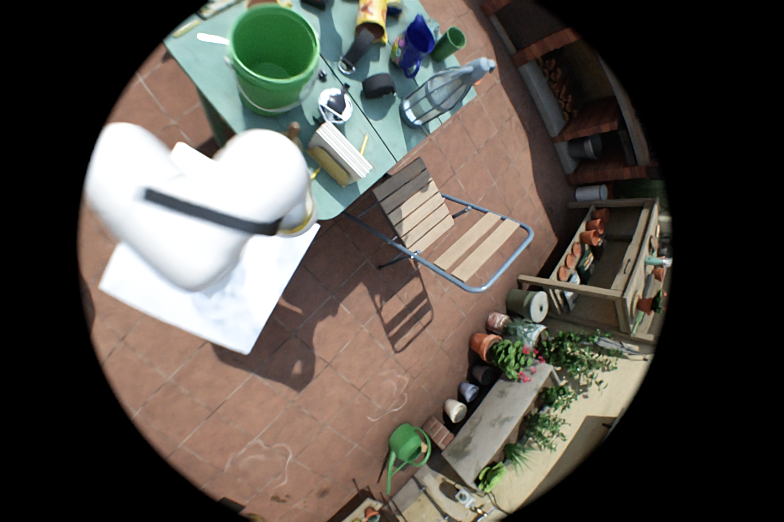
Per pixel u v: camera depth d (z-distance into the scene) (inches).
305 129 26.26
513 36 73.78
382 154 30.15
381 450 68.16
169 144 43.38
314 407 59.03
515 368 67.78
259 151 7.82
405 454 62.84
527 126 84.71
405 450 63.30
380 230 63.18
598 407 57.15
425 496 66.81
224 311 24.34
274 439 55.30
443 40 29.10
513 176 82.60
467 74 21.89
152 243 7.19
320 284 57.73
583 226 84.92
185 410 47.01
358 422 64.36
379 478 68.74
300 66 22.49
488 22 74.89
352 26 27.35
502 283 83.56
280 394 55.45
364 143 28.82
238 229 7.88
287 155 8.27
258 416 53.56
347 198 28.74
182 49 20.47
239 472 51.99
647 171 69.06
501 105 78.58
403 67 29.14
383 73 25.97
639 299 57.70
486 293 80.60
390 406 68.24
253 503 53.39
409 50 26.38
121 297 20.30
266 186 7.95
